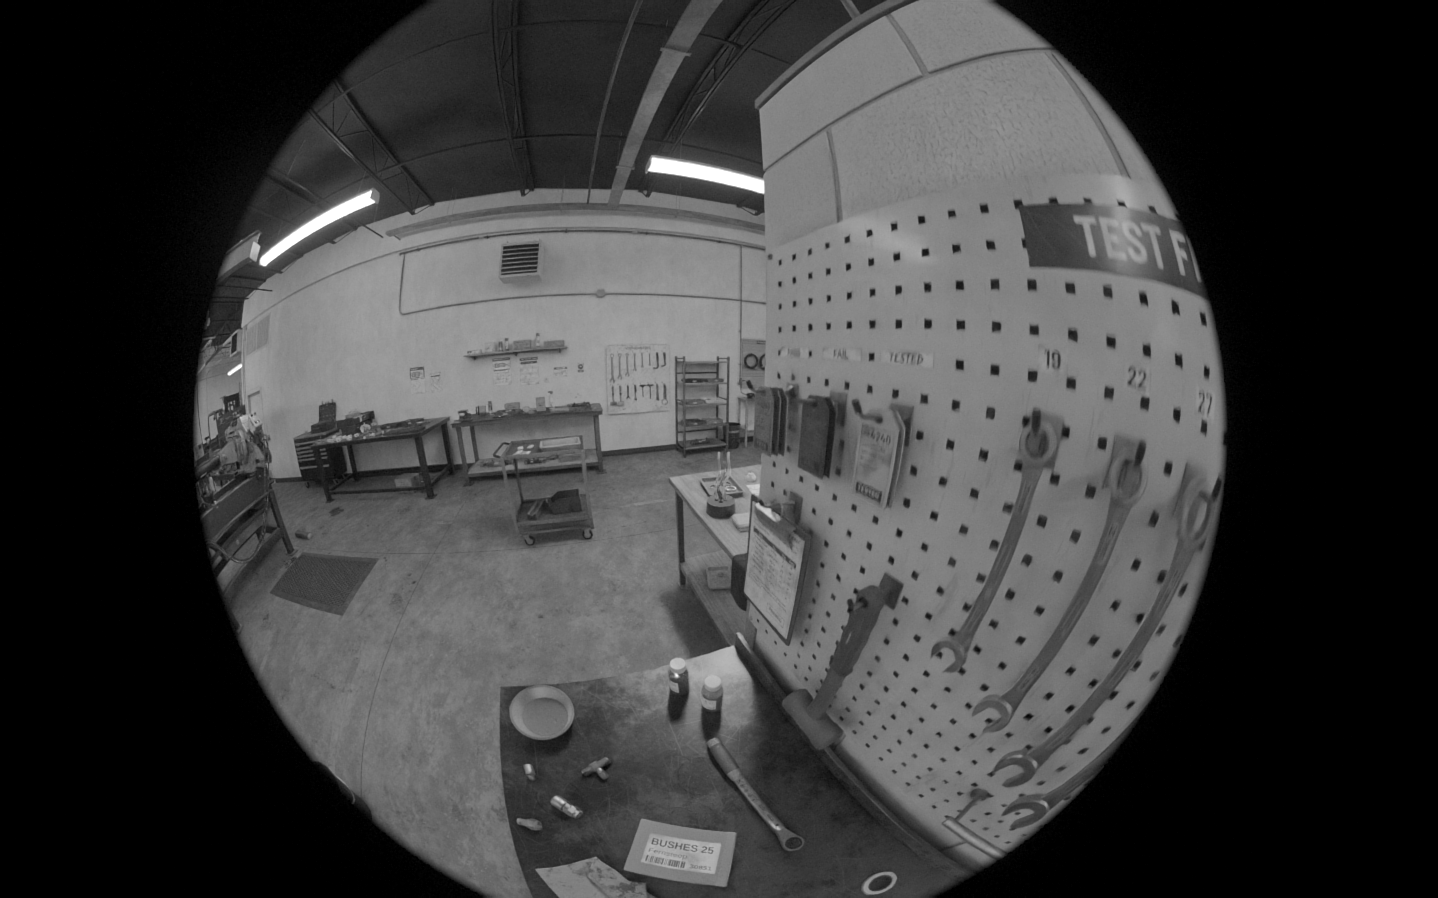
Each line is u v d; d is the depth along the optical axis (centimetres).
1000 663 17.5
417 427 301.6
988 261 18.0
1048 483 15.5
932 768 17.7
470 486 360.7
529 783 26.5
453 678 102.2
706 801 29.8
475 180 272.3
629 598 201.5
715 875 11.1
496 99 138.3
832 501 41.8
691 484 190.3
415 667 95.6
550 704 47.1
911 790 18.4
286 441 213.4
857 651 30.2
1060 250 11.0
